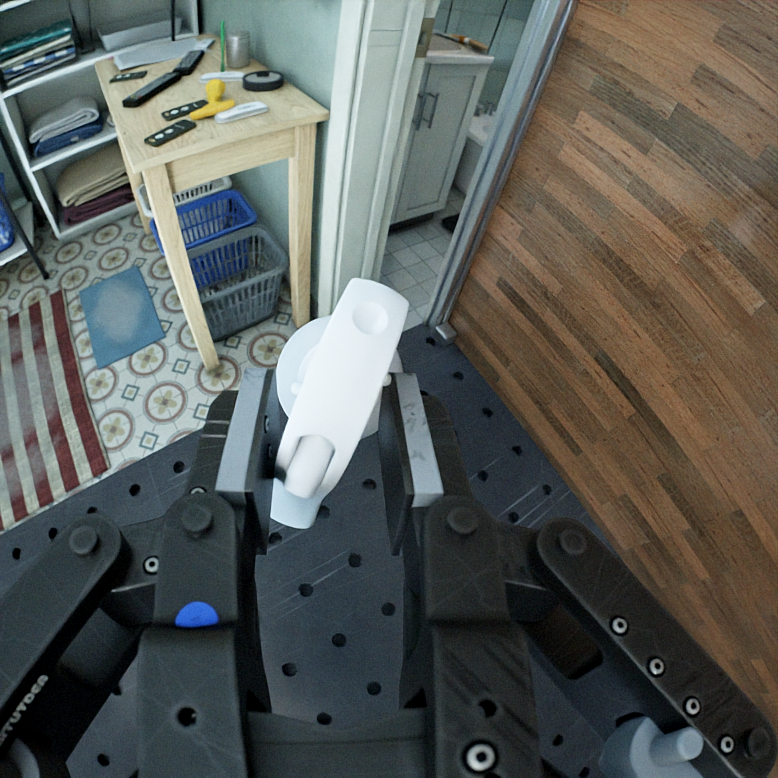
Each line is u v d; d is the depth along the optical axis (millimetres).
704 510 279
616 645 50
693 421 264
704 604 305
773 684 243
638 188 227
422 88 1161
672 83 170
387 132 820
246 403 82
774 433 208
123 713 241
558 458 419
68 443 1094
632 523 359
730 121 155
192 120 721
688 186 197
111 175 1413
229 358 1360
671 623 52
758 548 240
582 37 196
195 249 1228
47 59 870
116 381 1237
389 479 89
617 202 245
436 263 1752
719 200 185
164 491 348
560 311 336
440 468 81
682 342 249
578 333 330
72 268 1430
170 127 686
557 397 384
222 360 1351
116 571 51
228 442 73
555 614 73
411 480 73
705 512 279
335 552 353
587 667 61
